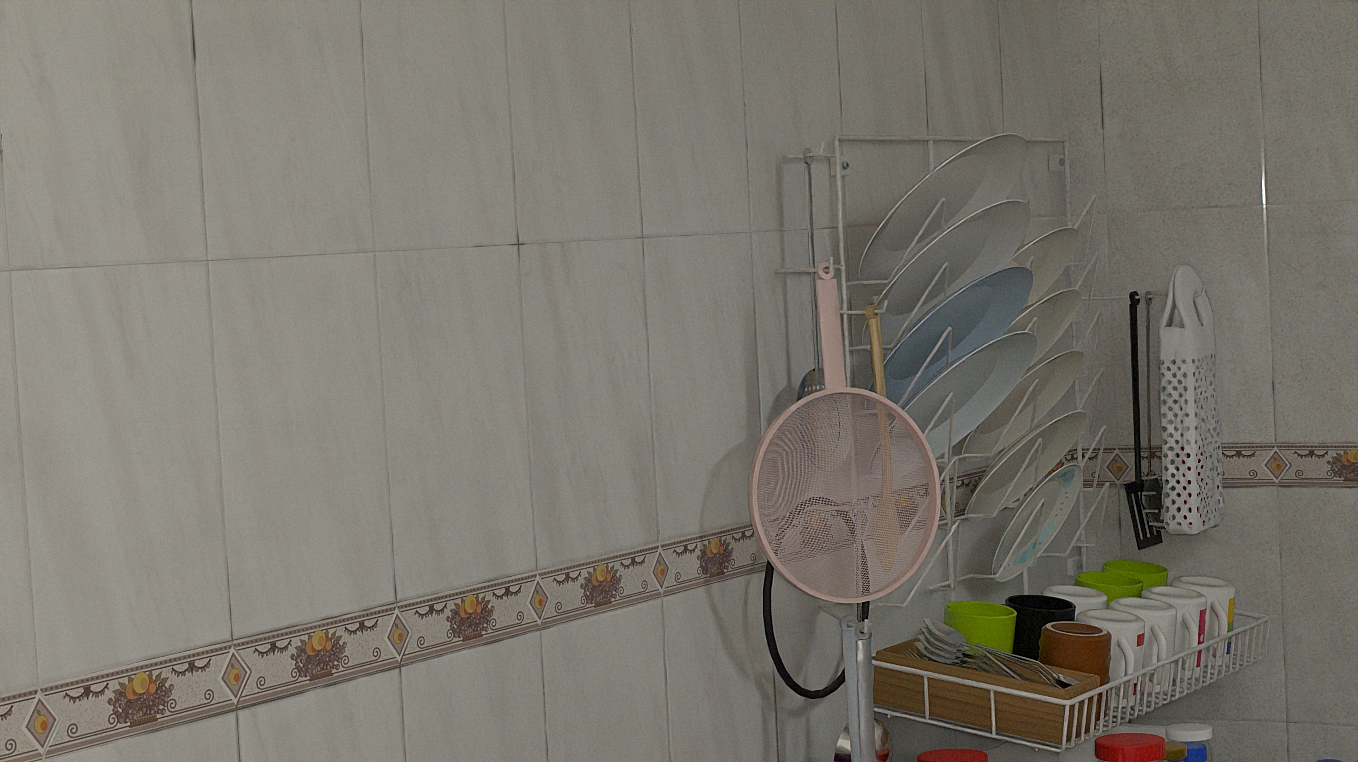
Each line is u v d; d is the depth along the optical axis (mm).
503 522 2279
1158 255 3222
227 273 1991
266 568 2023
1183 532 3112
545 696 2328
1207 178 3190
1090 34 3237
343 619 2099
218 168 1984
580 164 2384
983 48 3078
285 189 2047
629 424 2446
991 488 3030
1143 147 3220
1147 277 3230
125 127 1902
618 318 2432
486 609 2257
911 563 2582
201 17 1970
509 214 2292
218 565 1978
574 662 2366
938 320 2773
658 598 2483
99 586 1875
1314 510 3158
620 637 2429
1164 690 2937
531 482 2315
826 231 2761
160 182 1932
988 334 2889
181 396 1947
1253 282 3176
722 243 2587
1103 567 3163
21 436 1815
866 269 2790
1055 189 3241
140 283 1913
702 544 2549
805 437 2579
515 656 2292
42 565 1829
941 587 2971
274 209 2036
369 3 2136
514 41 2302
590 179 2397
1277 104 3144
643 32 2473
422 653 2183
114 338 1890
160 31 1934
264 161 2027
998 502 3070
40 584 1828
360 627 2116
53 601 1838
